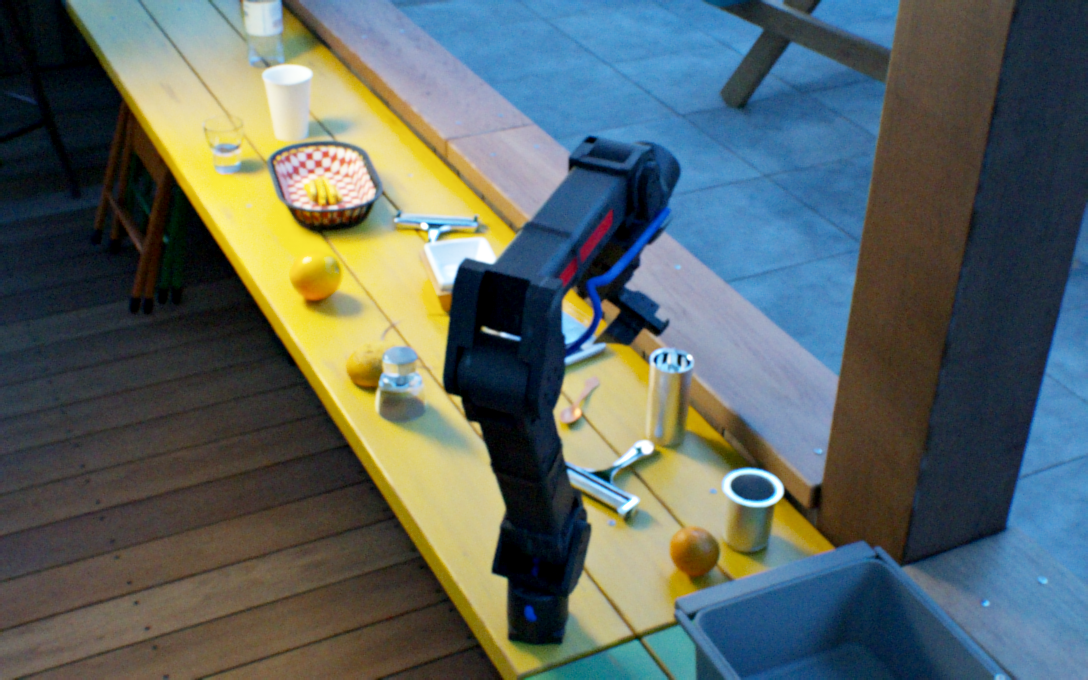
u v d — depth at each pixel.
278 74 2.368
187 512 3.044
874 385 1.419
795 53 5.426
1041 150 1.238
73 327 3.649
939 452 1.379
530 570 1.395
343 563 2.922
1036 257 1.305
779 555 1.524
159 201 3.546
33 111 4.773
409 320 1.905
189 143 2.352
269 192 2.210
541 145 2.264
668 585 1.480
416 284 1.986
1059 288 1.342
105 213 3.929
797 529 1.562
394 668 2.678
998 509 1.473
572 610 1.444
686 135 4.760
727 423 1.677
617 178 1.272
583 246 1.212
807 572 1.344
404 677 2.659
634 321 1.456
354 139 2.383
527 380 1.142
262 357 3.557
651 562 1.509
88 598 2.812
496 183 2.145
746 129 4.818
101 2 2.906
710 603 1.305
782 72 5.260
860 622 1.392
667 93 5.062
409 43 2.622
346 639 2.738
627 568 1.500
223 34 2.774
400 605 2.822
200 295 3.801
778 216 4.285
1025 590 1.413
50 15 4.995
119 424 3.303
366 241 2.086
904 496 1.414
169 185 3.566
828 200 4.385
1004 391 1.380
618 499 1.573
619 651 1.397
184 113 2.453
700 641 1.263
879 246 1.365
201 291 3.818
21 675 2.636
